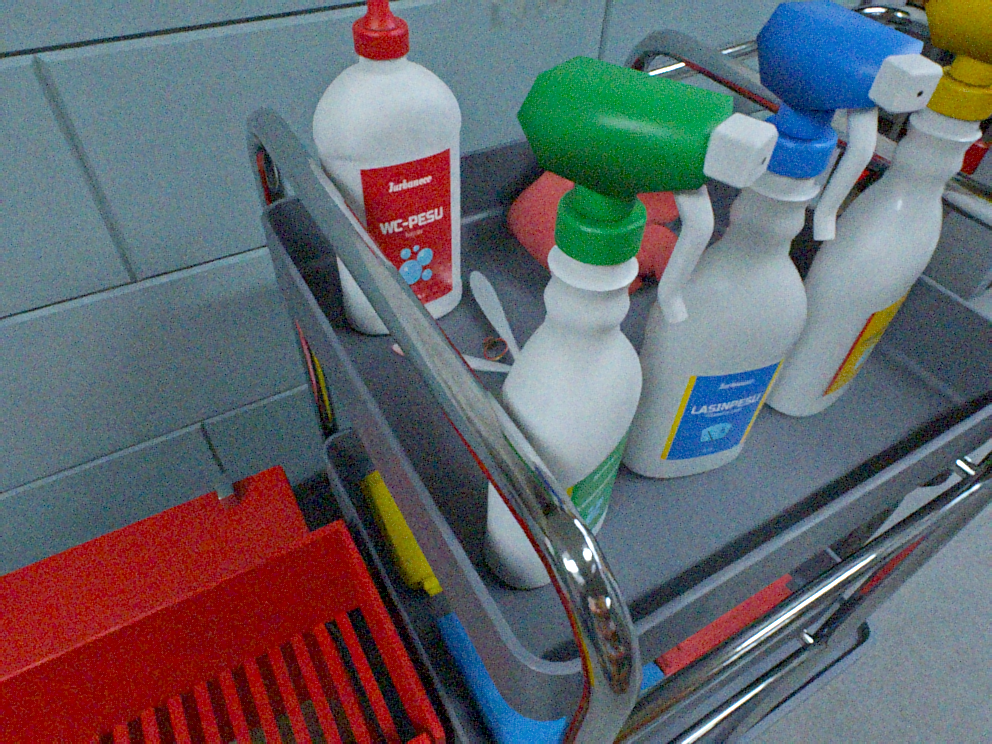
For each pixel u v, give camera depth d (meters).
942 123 0.323
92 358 0.618
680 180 0.190
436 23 0.578
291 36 0.525
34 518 0.705
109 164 0.517
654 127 0.186
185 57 0.496
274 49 0.524
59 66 0.460
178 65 0.497
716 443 0.390
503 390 0.282
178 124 0.524
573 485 0.291
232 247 0.617
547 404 0.264
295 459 0.859
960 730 1.098
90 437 0.674
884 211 0.356
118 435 0.690
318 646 0.794
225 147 0.554
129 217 0.552
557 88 0.199
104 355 0.622
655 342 0.340
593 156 0.205
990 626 1.225
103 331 0.606
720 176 0.184
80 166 0.509
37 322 0.569
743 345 0.326
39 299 0.557
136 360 0.643
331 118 0.376
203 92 0.518
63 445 0.664
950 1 0.301
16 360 0.582
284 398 0.778
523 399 0.269
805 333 0.405
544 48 0.650
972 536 1.358
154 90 0.500
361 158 0.385
